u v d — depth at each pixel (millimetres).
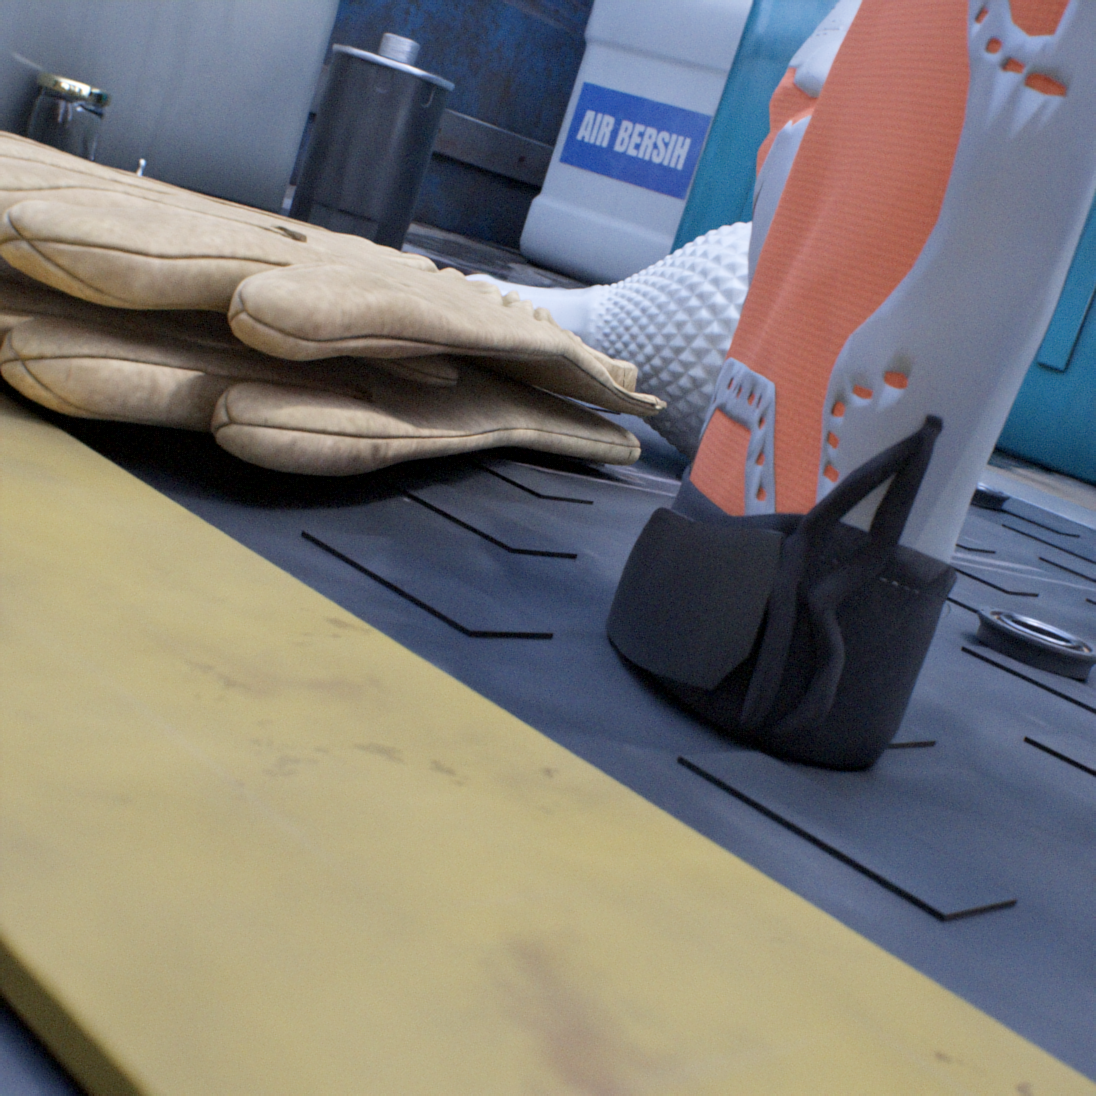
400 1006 146
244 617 240
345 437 345
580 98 1746
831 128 300
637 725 273
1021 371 272
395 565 320
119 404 322
